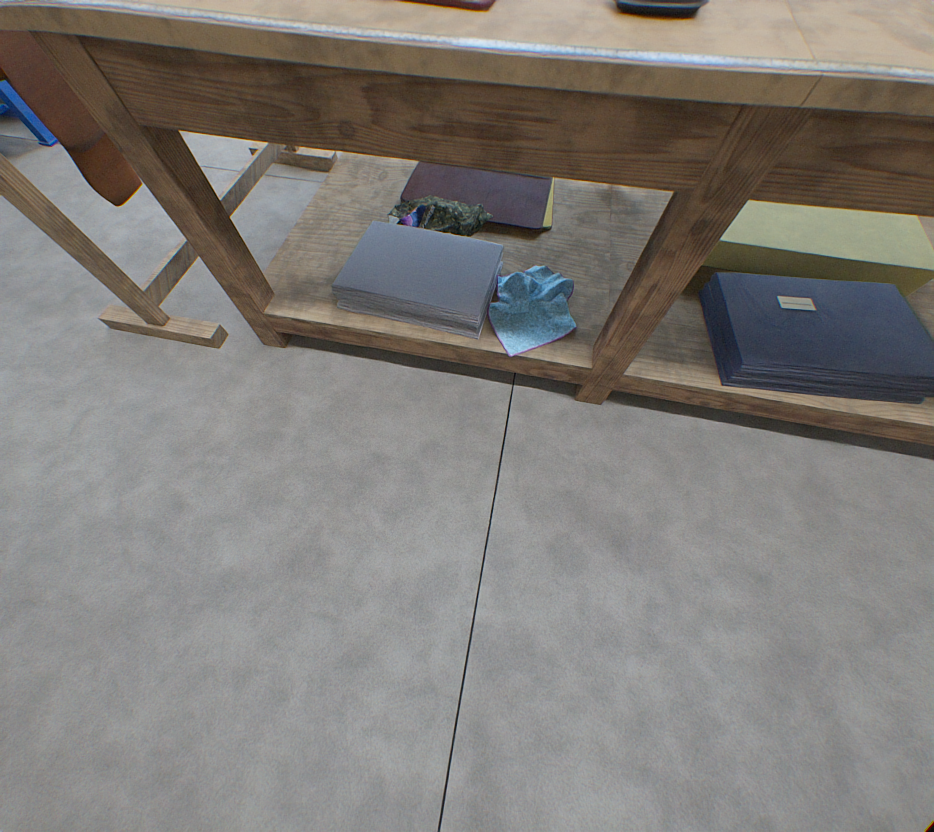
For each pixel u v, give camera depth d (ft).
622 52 1.514
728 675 2.842
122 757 2.631
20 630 2.995
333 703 2.758
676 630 2.979
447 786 2.547
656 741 2.660
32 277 4.863
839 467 3.631
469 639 2.984
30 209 3.016
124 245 5.170
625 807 2.504
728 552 3.258
